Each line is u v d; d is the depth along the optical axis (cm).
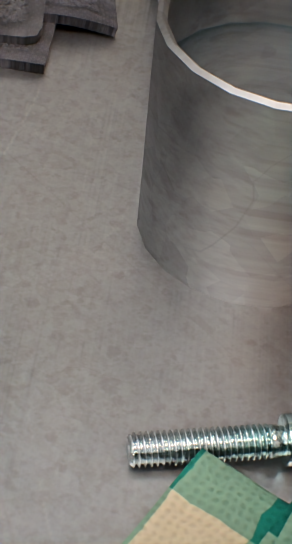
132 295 37.4
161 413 34.2
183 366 35.5
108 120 43.5
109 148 42.4
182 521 31.0
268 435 32.7
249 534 31.0
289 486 32.9
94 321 36.4
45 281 37.3
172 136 35.1
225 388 35.1
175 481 31.4
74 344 35.6
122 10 48.8
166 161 35.9
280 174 33.9
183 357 35.8
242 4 38.5
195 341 36.3
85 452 32.9
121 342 35.9
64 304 36.7
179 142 34.9
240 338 36.6
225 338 36.6
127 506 31.8
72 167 41.4
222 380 35.3
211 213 35.5
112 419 33.8
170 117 34.9
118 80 45.4
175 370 35.4
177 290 37.8
